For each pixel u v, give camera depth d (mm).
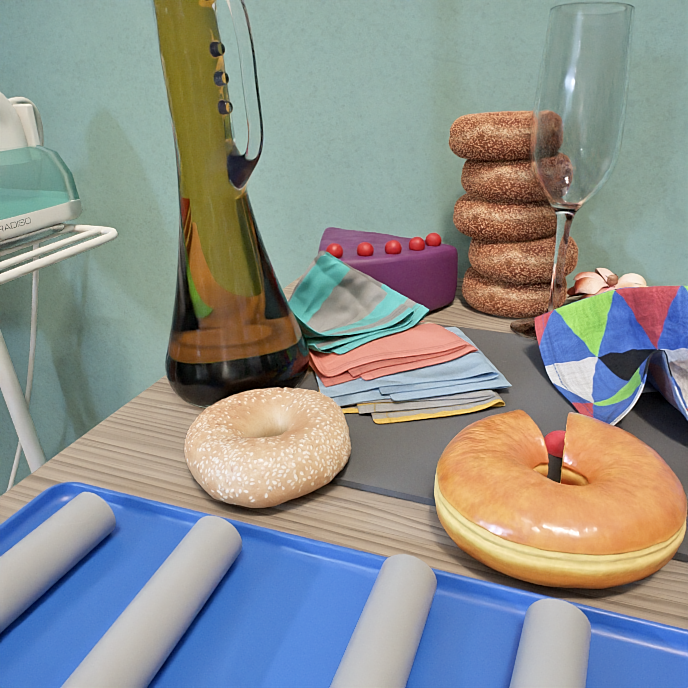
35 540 260
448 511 270
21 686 224
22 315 857
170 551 283
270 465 299
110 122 696
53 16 671
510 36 530
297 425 329
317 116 613
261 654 234
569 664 204
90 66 678
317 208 649
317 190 642
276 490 299
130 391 840
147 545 287
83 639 241
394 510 311
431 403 387
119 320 800
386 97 584
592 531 243
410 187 608
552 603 225
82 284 799
